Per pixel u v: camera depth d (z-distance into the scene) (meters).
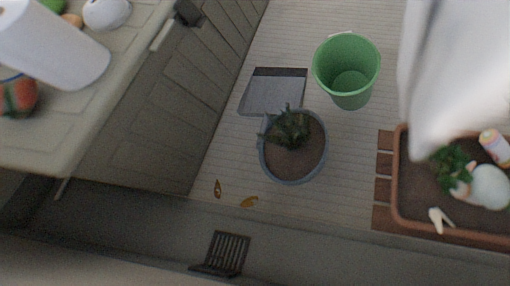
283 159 0.909
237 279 0.828
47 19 0.599
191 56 0.964
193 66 0.984
